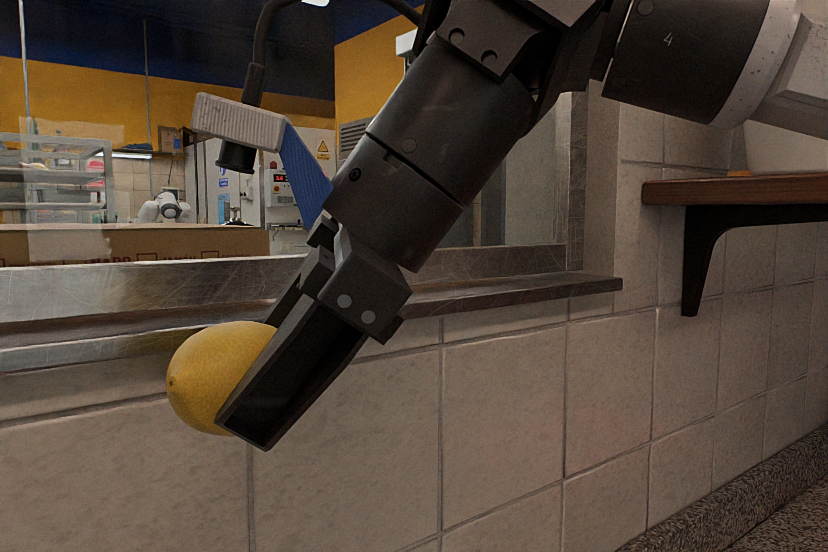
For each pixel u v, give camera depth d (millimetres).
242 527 353
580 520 570
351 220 238
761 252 774
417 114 234
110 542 308
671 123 611
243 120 230
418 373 428
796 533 766
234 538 350
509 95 234
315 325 236
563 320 528
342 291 193
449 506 459
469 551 477
